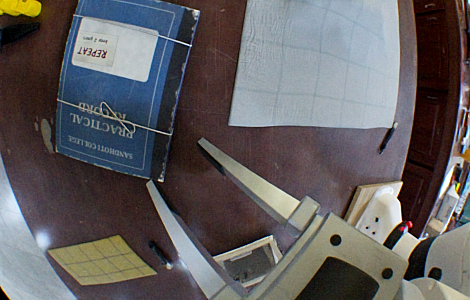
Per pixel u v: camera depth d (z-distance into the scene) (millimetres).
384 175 489
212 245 341
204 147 143
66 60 202
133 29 229
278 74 328
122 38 226
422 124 1109
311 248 72
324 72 356
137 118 248
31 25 173
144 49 238
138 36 233
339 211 441
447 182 940
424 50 1047
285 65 330
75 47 204
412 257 108
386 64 418
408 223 368
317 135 373
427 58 1030
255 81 317
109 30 218
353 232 73
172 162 296
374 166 459
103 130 234
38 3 176
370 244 66
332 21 335
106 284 278
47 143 221
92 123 227
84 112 221
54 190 231
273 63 322
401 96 461
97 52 217
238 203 342
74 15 195
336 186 417
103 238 270
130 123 244
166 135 263
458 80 781
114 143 241
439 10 849
